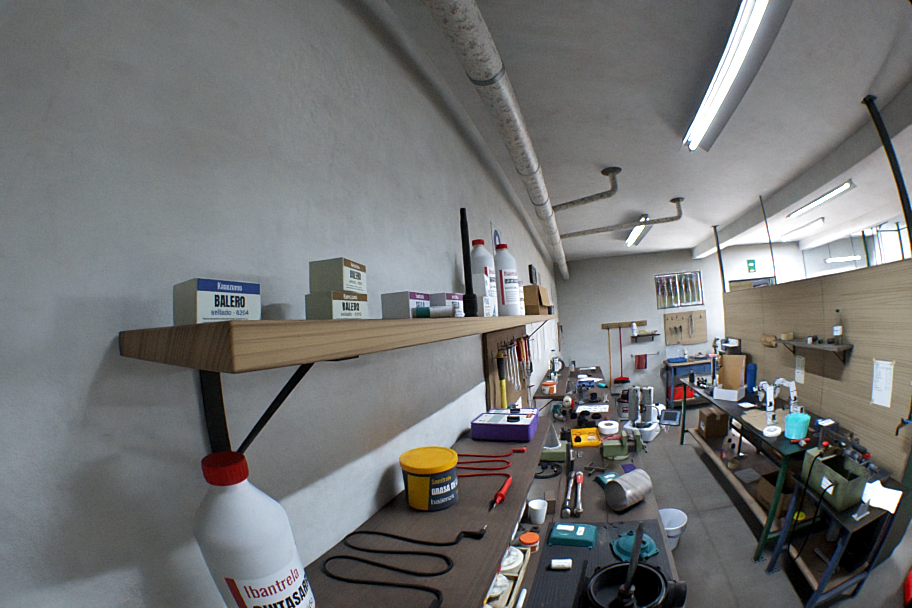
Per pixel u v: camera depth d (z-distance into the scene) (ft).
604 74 3.353
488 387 3.866
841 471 2.208
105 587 0.324
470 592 0.977
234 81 1.020
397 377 2.113
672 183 6.808
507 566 2.794
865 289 2.722
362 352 0.641
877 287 2.350
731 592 2.954
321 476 1.364
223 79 0.966
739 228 9.328
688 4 1.844
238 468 0.635
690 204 8.245
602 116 4.357
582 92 3.801
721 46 2.265
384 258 2.102
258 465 1.061
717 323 14.636
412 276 2.439
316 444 1.377
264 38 1.126
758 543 3.826
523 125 3.621
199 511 0.567
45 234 0.417
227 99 1.004
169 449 0.742
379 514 1.642
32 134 0.305
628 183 7.022
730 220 9.611
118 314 0.655
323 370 1.498
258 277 1.195
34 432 0.326
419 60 2.910
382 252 2.085
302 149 1.442
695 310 15.212
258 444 1.085
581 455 5.822
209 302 0.673
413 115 2.677
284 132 1.324
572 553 2.965
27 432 0.304
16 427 0.272
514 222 6.987
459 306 1.977
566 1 2.243
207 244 0.977
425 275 2.646
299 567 0.651
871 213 5.498
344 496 1.478
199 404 0.887
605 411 8.934
